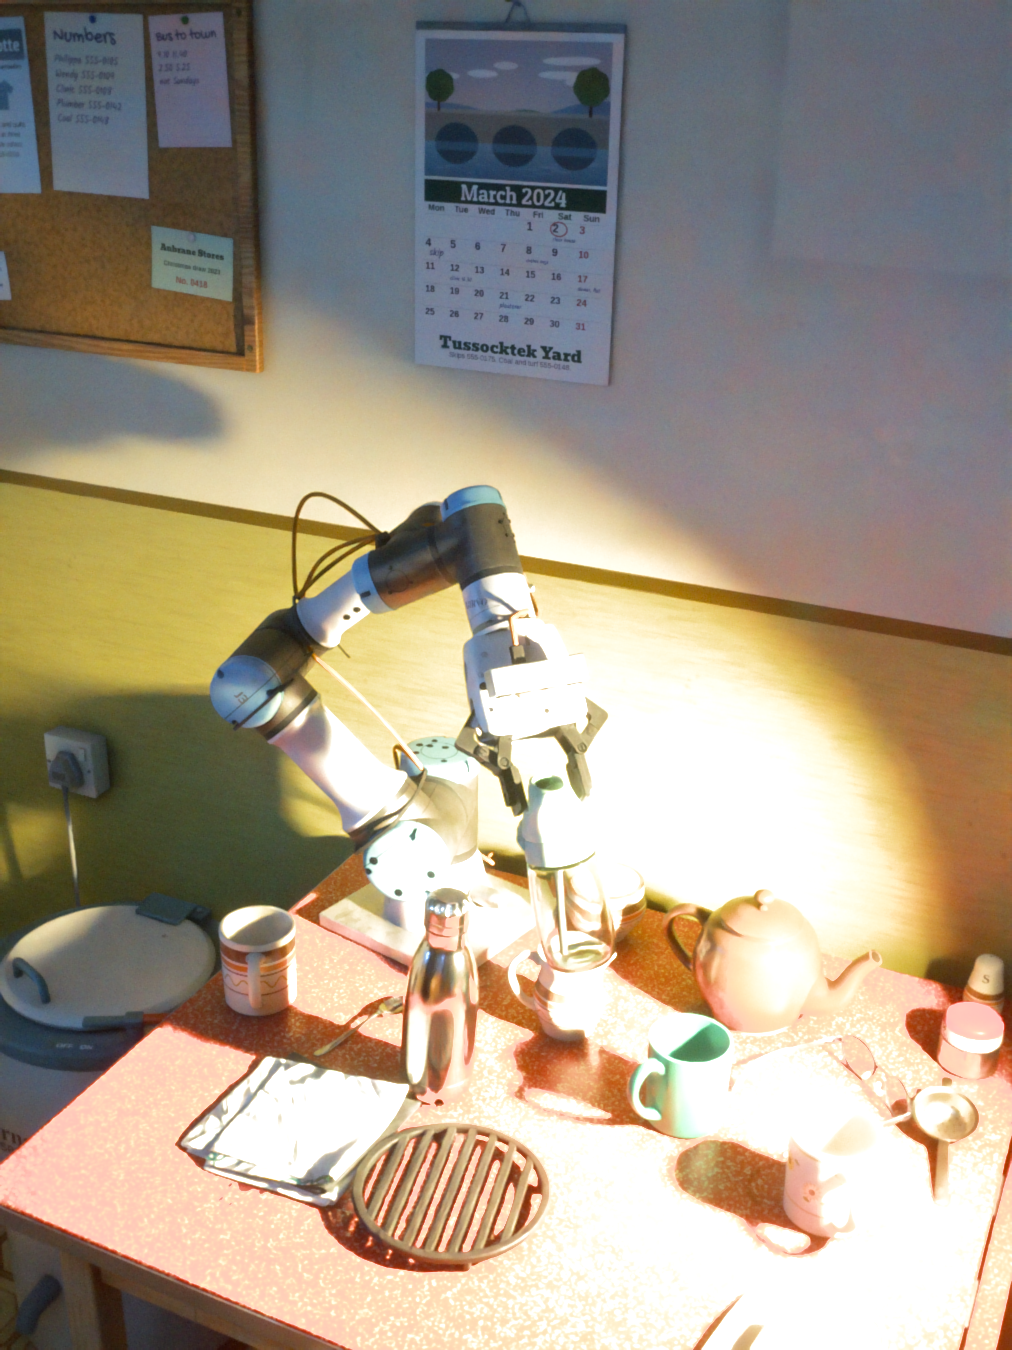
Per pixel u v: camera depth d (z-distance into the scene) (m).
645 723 1.786
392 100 1.651
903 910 1.725
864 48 1.426
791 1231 1.336
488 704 1.384
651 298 1.604
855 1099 1.507
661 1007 1.648
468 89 1.605
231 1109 1.461
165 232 1.826
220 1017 1.613
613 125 1.552
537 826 1.361
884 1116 1.484
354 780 1.582
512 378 1.706
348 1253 1.301
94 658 2.133
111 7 1.751
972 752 1.625
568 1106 1.491
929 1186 1.391
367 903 1.800
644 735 1.792
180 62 1.737
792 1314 1.195
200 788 2.131
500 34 1.569
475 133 1.619
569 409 1.689
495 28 1.568
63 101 1.824
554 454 1.716
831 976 1.708
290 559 1.926
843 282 1.512
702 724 1.754
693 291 1.582
